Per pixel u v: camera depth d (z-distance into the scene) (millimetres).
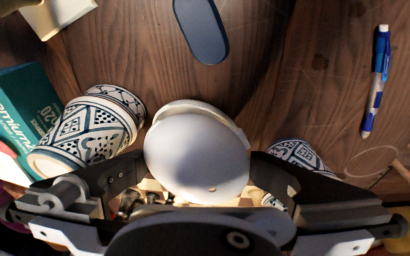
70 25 164
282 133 201
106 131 156
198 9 110
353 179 230
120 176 124
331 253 51
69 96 223
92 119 154
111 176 116
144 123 229
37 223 66
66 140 133
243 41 148
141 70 184
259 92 176
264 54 152
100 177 102
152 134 136
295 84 163
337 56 138
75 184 77
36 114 196
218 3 133
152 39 162
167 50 166
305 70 152
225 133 135
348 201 66
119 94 187
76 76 204
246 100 184
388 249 969
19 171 256
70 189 73
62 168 130
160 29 155
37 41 181
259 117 194
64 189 71
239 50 154
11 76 165
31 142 203
